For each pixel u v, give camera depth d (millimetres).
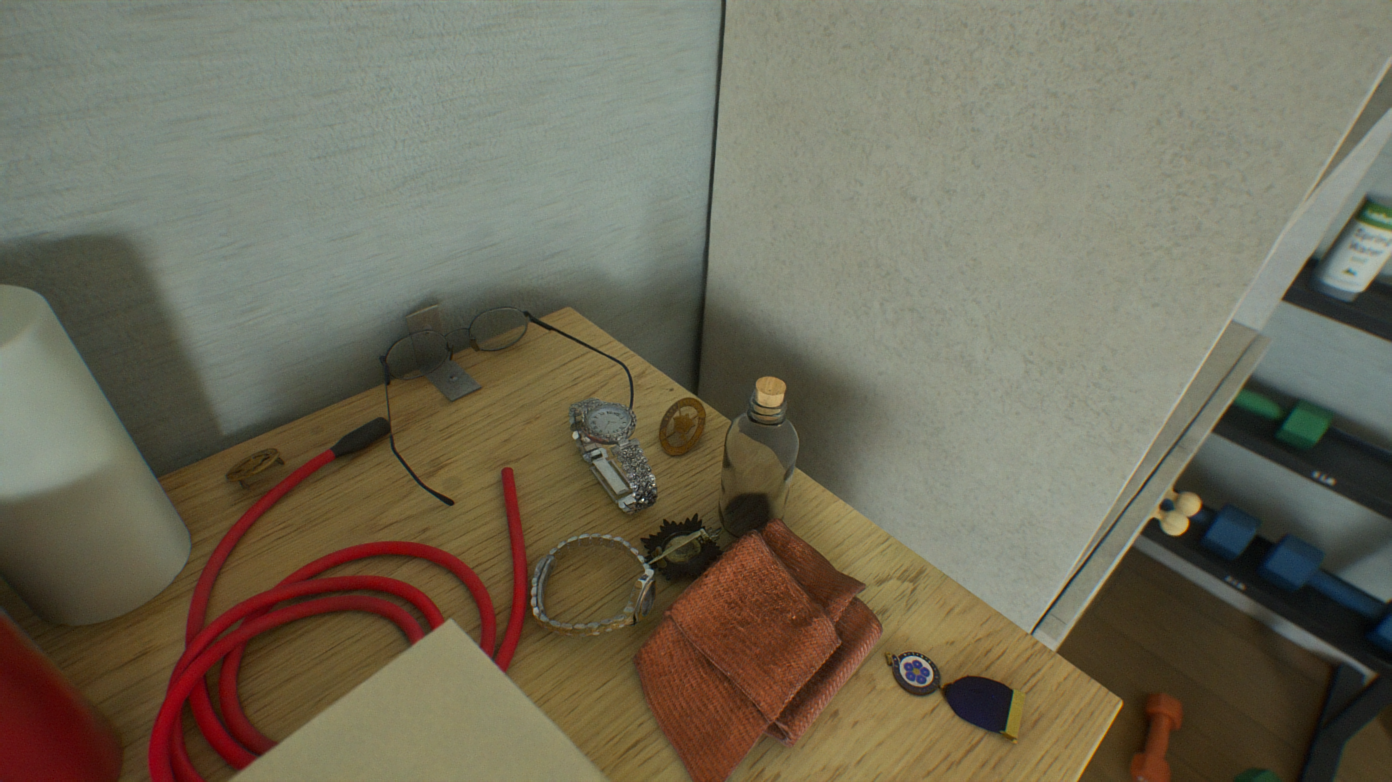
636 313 682
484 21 442
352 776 222
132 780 296
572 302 617
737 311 688
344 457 445
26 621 348
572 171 547
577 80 509
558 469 447
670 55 556
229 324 427
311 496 420
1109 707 342
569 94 511
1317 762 1201
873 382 598
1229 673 1363
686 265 698
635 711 330
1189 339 405
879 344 576
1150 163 383
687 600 339
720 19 572
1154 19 355
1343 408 1217
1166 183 382
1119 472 470
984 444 541
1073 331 454
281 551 388
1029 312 471
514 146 501
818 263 588
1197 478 1449
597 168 562
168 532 364
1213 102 352
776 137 565
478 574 384
